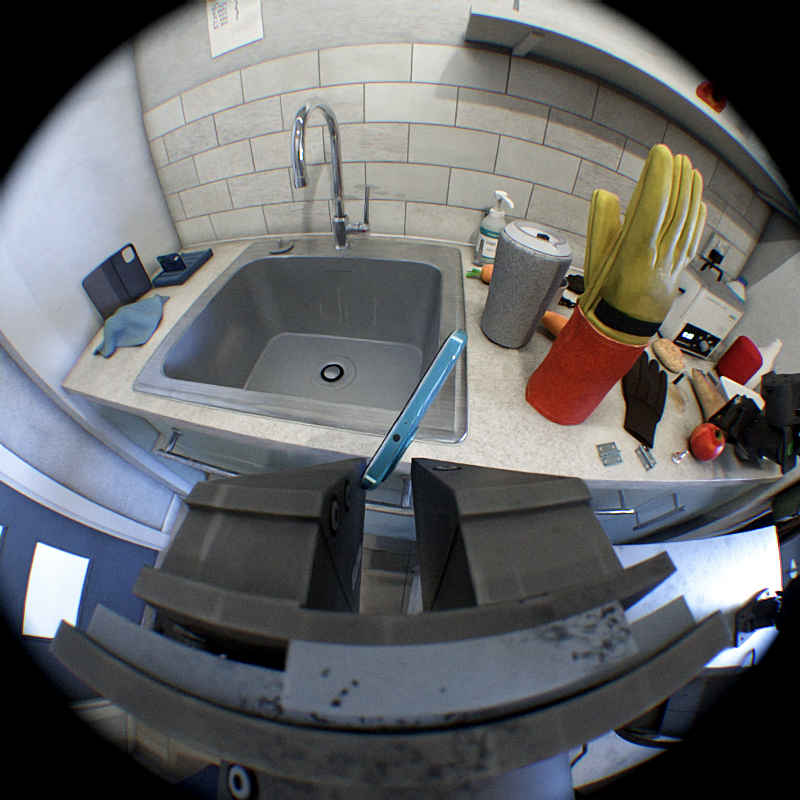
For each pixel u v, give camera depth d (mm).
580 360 289
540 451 338
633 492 396
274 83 351
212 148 474
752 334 404
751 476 281
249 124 433
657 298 196
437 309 566
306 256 620
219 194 592
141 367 414
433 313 651
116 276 467
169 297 544
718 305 345
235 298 612
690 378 432
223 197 601
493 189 538
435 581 59
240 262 617
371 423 355
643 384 384
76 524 526
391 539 1084
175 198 584
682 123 216
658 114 238
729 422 264
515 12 123
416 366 750
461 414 365
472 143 456
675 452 329
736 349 373
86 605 465
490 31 193
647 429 344
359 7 201
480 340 453
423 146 481
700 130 184
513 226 312
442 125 434
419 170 531
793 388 124
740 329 454
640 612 227
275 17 200
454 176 530
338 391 698
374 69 335
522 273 325
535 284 329
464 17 207
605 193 193
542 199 526
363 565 1018
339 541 55
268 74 328
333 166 470
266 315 749
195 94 330
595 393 313
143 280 549
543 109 348
